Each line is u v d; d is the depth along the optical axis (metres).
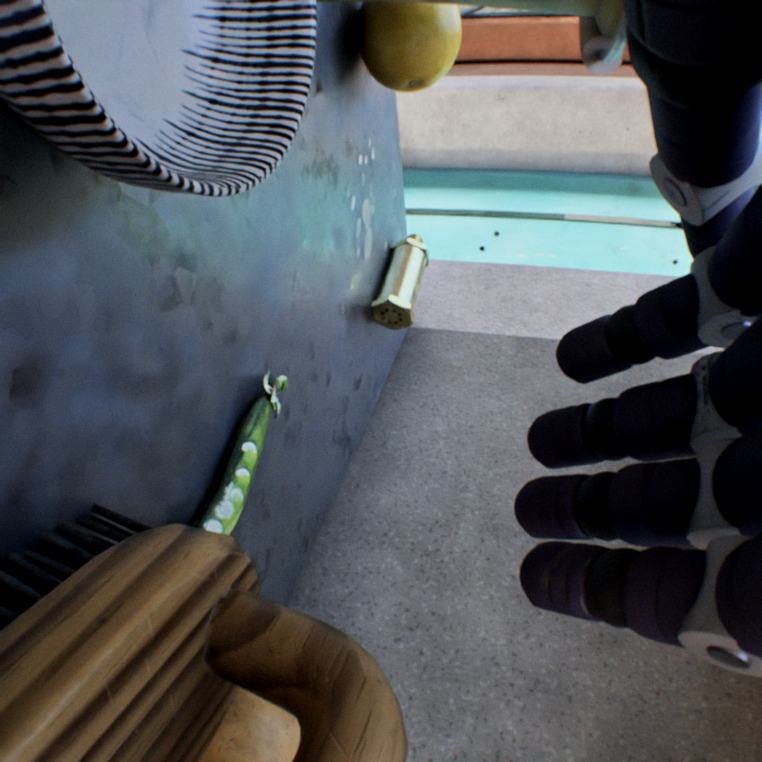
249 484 0.208
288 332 0.252
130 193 0.144
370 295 0.365
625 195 1.416
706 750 0.205
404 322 0.371
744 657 0.058
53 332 0.125
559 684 0.241
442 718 0.235
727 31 0.054
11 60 0.073
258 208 0.213
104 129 0.081
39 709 0.074
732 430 0.088
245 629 0.115
